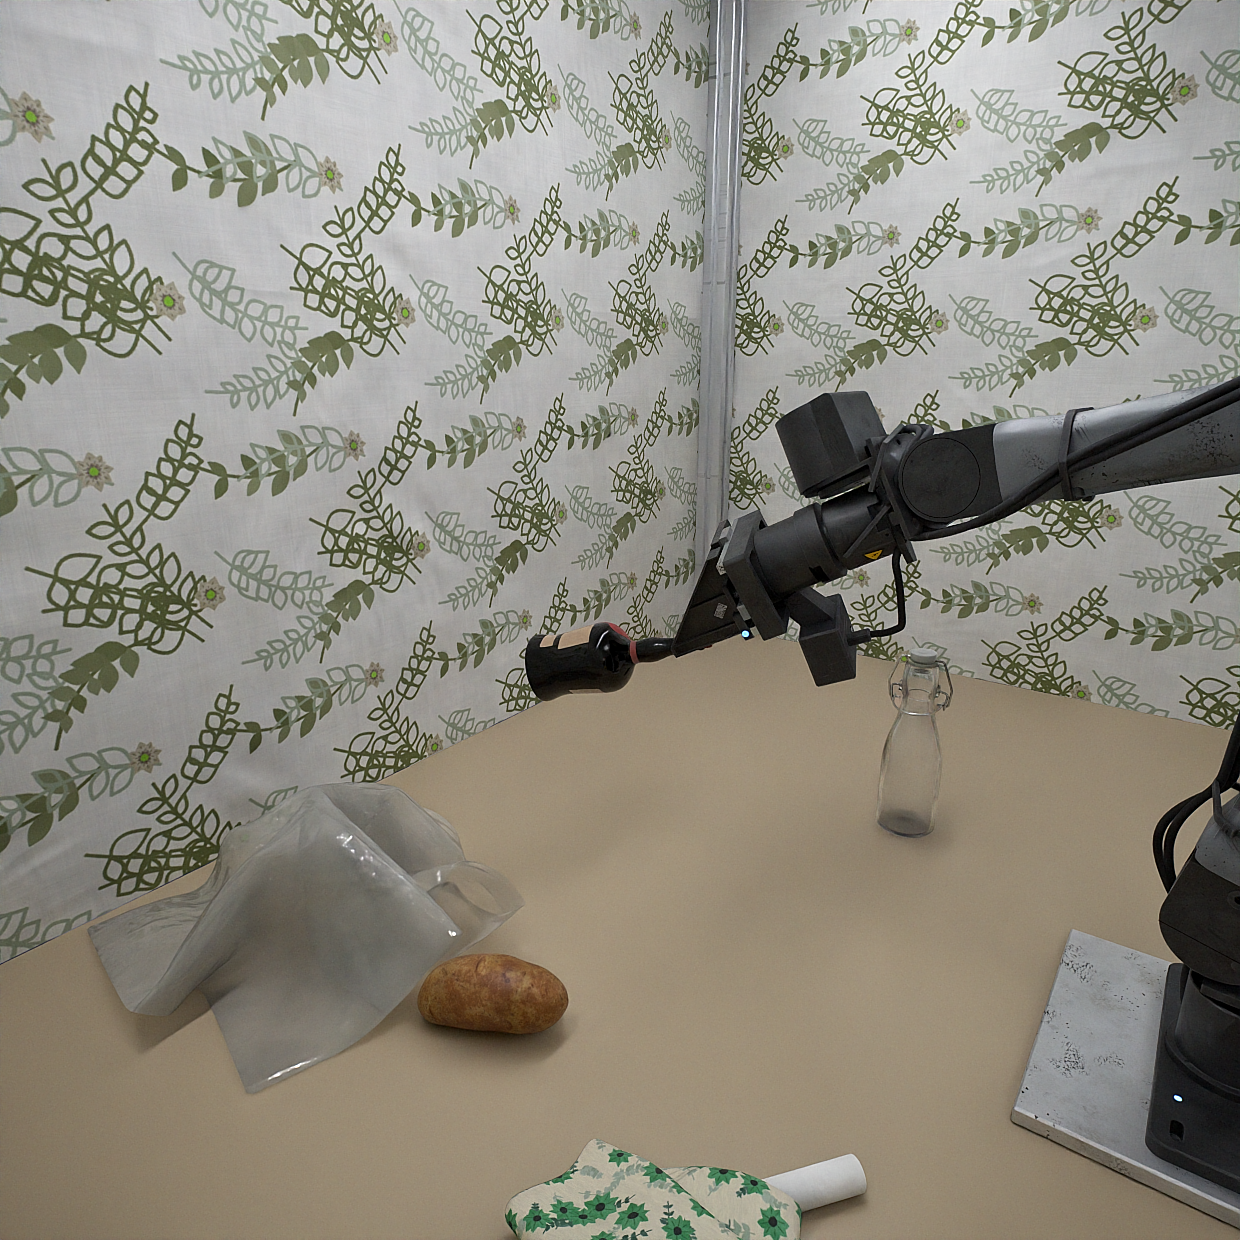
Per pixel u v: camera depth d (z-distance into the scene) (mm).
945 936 698
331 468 834
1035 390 1120
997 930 706
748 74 1241
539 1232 435
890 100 1139
